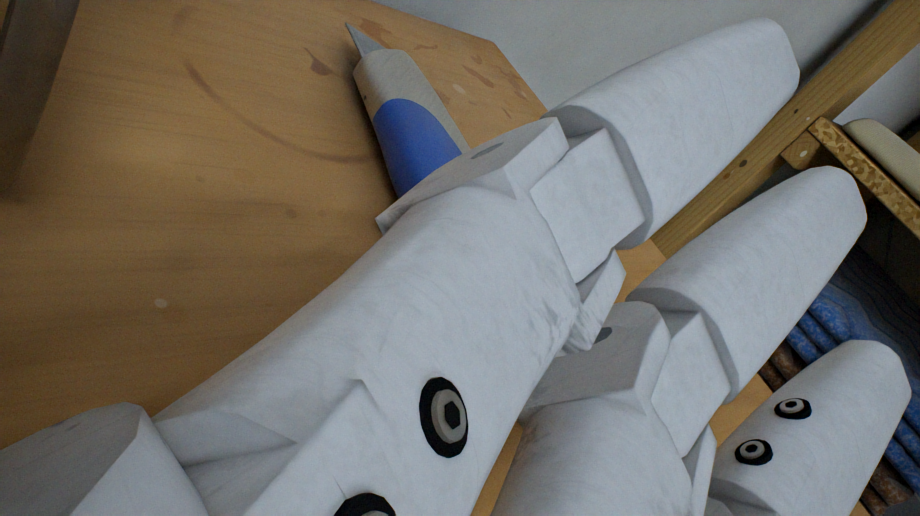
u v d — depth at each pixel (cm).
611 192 5.7
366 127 26.0
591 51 51.4
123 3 22.4
